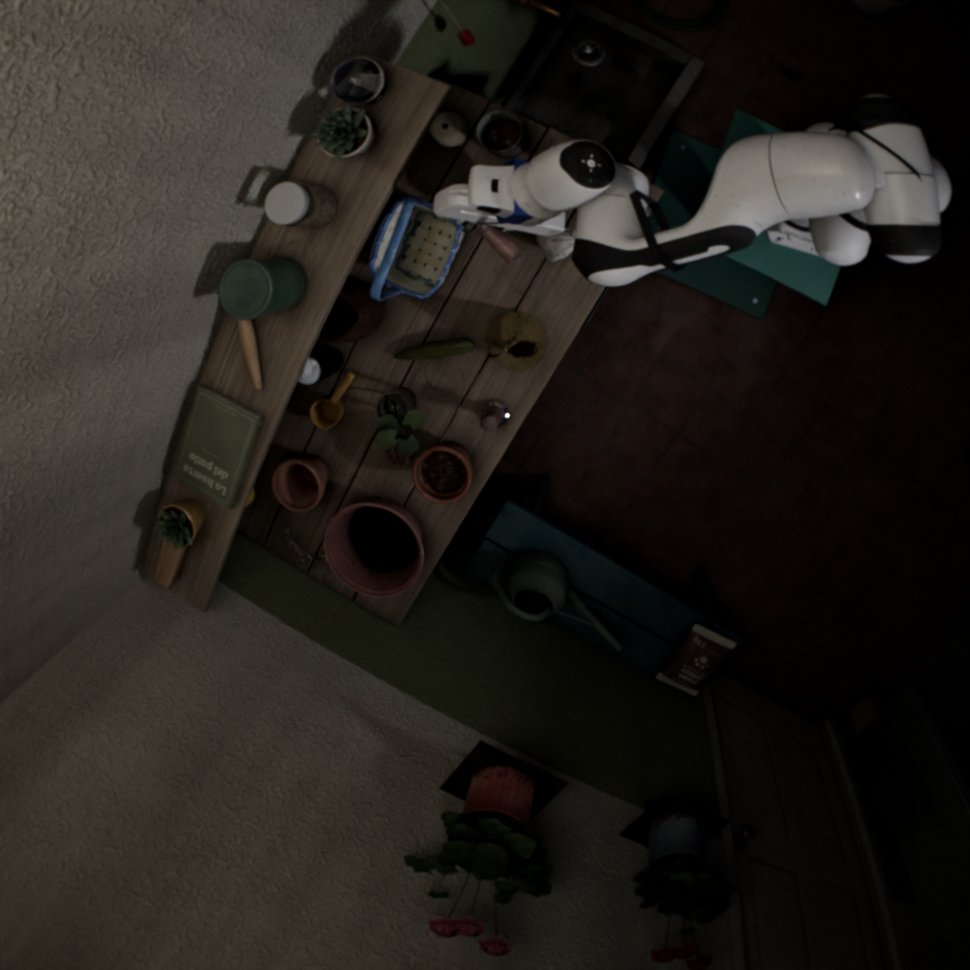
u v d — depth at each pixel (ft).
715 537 7.646
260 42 2.059
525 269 4.264
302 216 2.787
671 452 7.376
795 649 7.997
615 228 2.556
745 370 6.874
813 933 4.509
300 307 3.312
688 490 7.500
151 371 3.032
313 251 3.188
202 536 3.954
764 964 4.031
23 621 2.838
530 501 7.404
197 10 1.589
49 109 1.335
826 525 7.326
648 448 7.408
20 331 1.867
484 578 6.733
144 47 1.514
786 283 4.092
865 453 6.913
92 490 3.039
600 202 2.565
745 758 6.730
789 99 5.581
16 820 2.373
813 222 2.937
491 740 4.905
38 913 2.036
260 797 3.452
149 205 2.192
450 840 3.312
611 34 5.458
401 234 3.587
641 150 5.714
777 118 5.710
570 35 5.629
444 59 3.823
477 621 6.211
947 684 7.772
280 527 5.323
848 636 7.793
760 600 7.835
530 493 7.855
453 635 5.836
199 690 3.877
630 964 3.477
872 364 6.523
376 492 5.054
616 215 2.551
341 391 4.624
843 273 6.225
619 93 5.819
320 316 3.314
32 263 1.729
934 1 4.400
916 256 1.953
